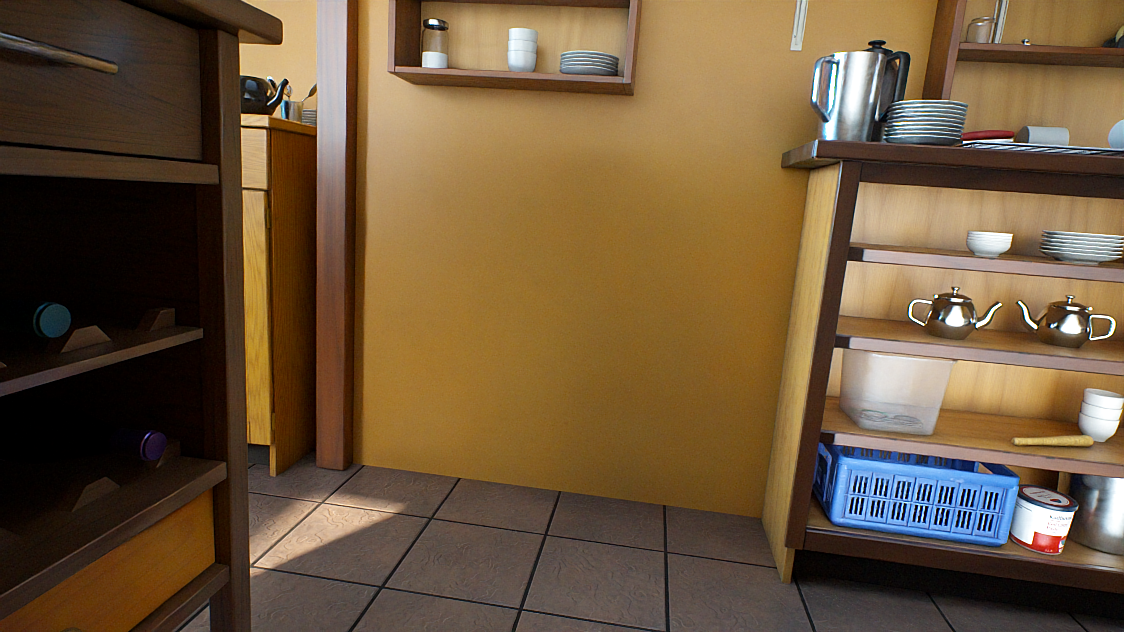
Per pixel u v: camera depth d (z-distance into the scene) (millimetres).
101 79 571
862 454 1699
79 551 575
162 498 675
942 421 1535
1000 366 1610
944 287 1597
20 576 532
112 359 622
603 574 1457
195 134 693
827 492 1511
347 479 1835
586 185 1694
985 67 1504
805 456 1396
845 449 1703
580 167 1688
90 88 561
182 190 737
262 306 1704
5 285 794
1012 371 1608
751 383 1721
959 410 1637
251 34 701
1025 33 1481
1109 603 1424
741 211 1648
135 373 789
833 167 1380
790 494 1433
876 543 1407
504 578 1415
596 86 1540
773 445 1703
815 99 1301
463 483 1859
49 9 518
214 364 752
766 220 1643
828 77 1321
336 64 1673
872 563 1487
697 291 1700
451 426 1871
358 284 1836
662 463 1796
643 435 1790
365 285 1834
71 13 537
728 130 1619
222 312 739
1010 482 1374
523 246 1747
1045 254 1402
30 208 770
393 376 1870
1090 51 1374
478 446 1869
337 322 1799
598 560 1512
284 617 1237
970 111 1525
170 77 650
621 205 1690
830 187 1388
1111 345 1482
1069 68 1480
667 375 1751
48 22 518
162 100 643
